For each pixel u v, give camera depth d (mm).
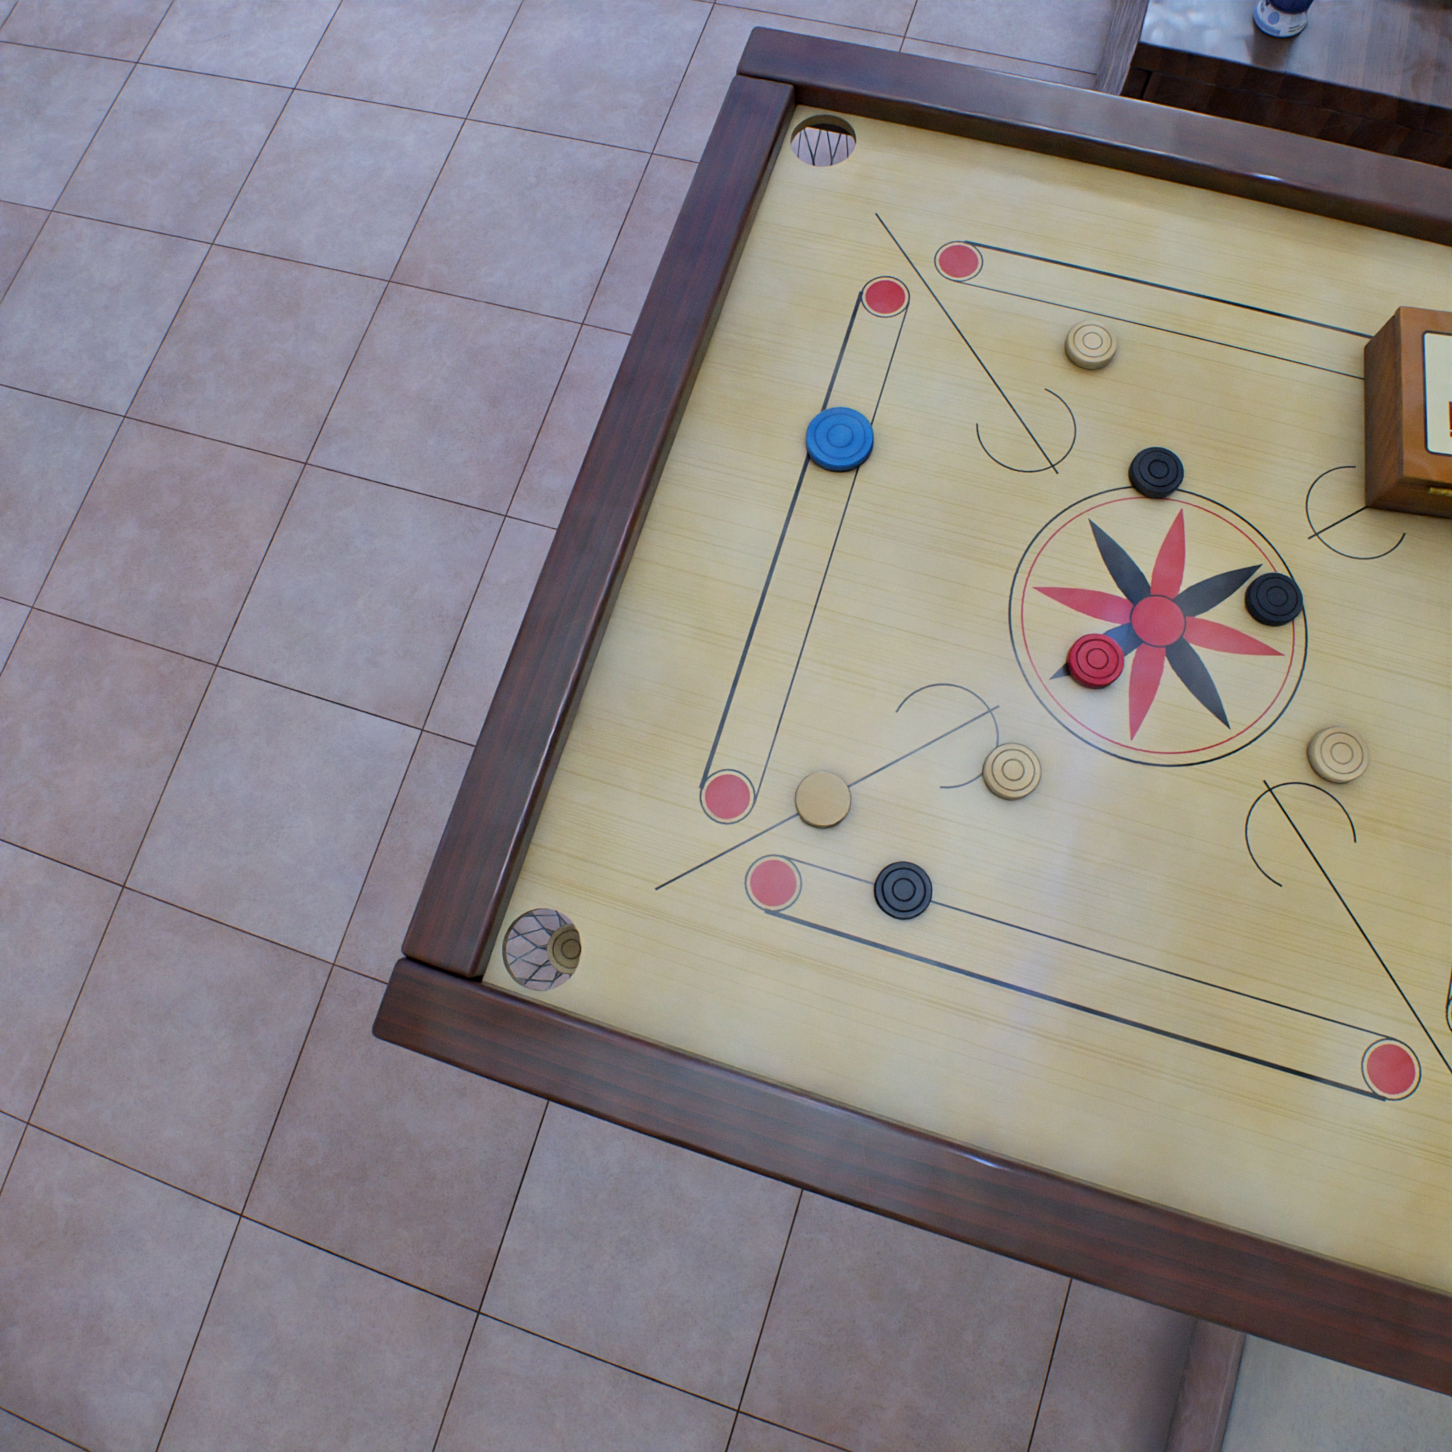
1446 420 536
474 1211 1107
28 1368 1095
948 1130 505
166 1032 1180
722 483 603
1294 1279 459
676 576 590
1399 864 520
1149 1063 506
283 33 1558
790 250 640
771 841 548
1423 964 507
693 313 612
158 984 1195
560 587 573
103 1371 1089
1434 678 543
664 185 1426
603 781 563
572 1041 511
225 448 1372
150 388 1407
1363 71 751
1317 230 617
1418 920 513
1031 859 536
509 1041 514
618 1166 1108
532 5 1532
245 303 1430
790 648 574
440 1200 1112
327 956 1189
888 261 633
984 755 551
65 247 1484
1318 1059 500
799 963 531
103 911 1222
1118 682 556
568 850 555
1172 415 593
